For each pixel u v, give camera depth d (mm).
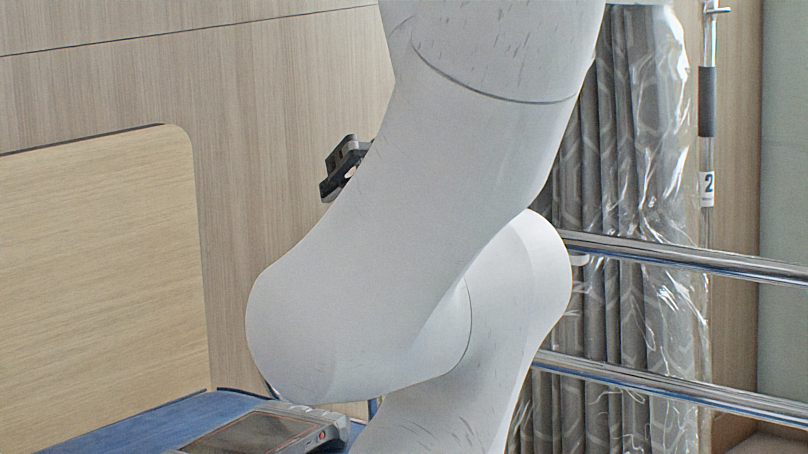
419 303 919
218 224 2160
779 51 3365
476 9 841
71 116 1937
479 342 983
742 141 3368
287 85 2234
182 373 1973
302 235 2299
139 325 1907
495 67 850
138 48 2008
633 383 1548
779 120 3400
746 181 3406
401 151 903
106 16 1961
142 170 1881
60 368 1818
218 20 2112
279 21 2205
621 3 2048
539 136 885
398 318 918
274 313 919
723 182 3322
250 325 940
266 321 923
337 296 909
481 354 991
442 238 906
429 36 870
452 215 901
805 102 3349
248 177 2195
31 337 1780
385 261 911
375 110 2394
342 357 910
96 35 1952
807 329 3461
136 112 2019
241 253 2203
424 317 925
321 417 1668
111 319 1870
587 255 1572
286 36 2220
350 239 919
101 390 1871
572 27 847
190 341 1977
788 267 1407
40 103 1898
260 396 1877
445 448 996
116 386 1889
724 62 3259
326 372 912
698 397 1499
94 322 1850
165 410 1828
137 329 1905
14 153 1756
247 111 2177
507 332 996
